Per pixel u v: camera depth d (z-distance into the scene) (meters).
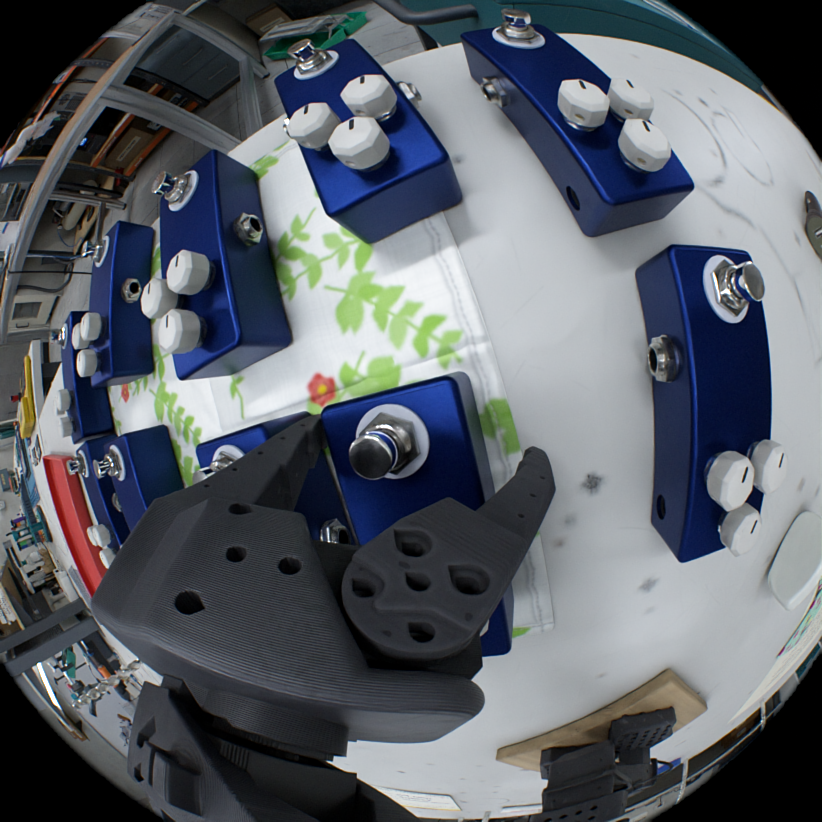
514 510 0.077
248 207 0.127
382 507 0.103
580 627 0.125
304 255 0.136
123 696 0.403
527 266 0.114
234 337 0.110
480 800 0.175
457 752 0.160
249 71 0.743
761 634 0.083
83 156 0.963
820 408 0.069
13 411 1.342
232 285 0.110
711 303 0.068
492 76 0.081
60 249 1.271
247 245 0.122
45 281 1.444
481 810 0.184
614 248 0.104
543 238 0.111
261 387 0.150
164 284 0.103
